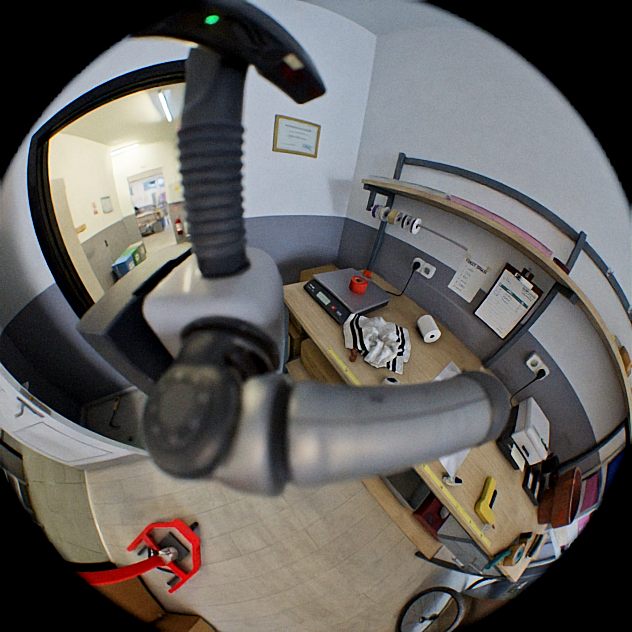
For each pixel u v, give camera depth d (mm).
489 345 597
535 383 369
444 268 724
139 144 1329
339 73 338
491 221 303
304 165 772
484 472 269
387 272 1064
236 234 146
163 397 90
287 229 1036
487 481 237
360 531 611
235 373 119
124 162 1436
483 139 246
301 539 568
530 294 358
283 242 1089
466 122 249
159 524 367
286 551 492
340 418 93
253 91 335
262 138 559
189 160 80
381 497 687
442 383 125
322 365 1068
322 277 843
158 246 3608
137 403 977
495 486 216
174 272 165
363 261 1214
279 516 676
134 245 2251
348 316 684
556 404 238
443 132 372
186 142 67
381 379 537
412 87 283
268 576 325
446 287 747
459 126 290
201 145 73
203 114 55
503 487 199
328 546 535
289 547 517
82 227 826
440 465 321
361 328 649
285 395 112
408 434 88
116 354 123
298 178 819
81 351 552
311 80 62
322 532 613
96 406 773
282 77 53
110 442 434
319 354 1128
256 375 175
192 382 100
